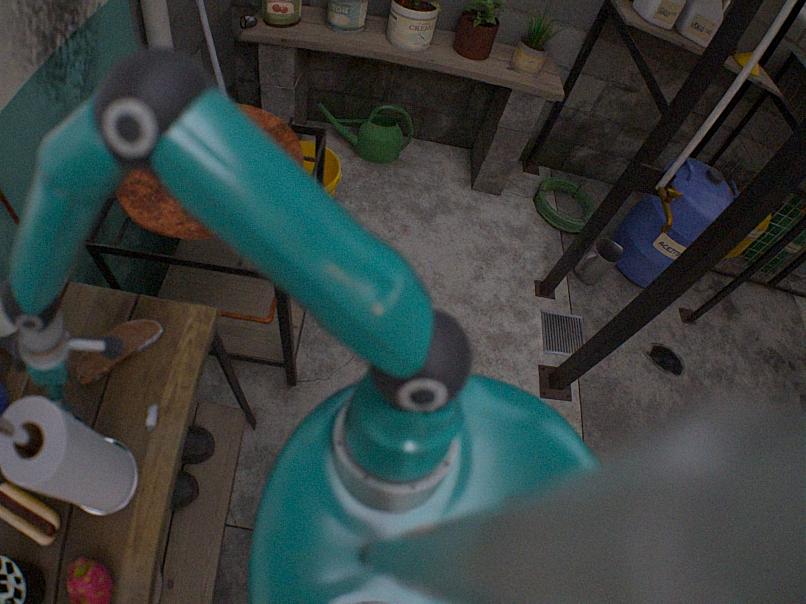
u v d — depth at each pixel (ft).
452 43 5.723
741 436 0.212
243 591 3.958
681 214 5.610
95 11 2.821
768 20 4.772
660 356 6.280
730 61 4.918
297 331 4.803
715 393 6.126
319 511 1.742
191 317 2.676
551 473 1.981
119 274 4.327
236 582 3.990
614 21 4.913
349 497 1.785
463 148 7.781
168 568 3.511
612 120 6.904
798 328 7.255
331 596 1.573
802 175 2.368
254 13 5.831
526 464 1.985
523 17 5.646
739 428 0.225
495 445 2.009
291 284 1.186
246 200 1.036
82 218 1.108
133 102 0.860
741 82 3.133
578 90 6.530
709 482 0.203
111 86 0.857
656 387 6.000
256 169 1.032
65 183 0.979
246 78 6.808
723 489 0.189
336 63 6.537
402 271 1.285
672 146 7.136
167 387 2.433
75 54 2.770
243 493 4.467
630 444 0.282
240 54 6.426
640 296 4.037
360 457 1.662
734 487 0.182
